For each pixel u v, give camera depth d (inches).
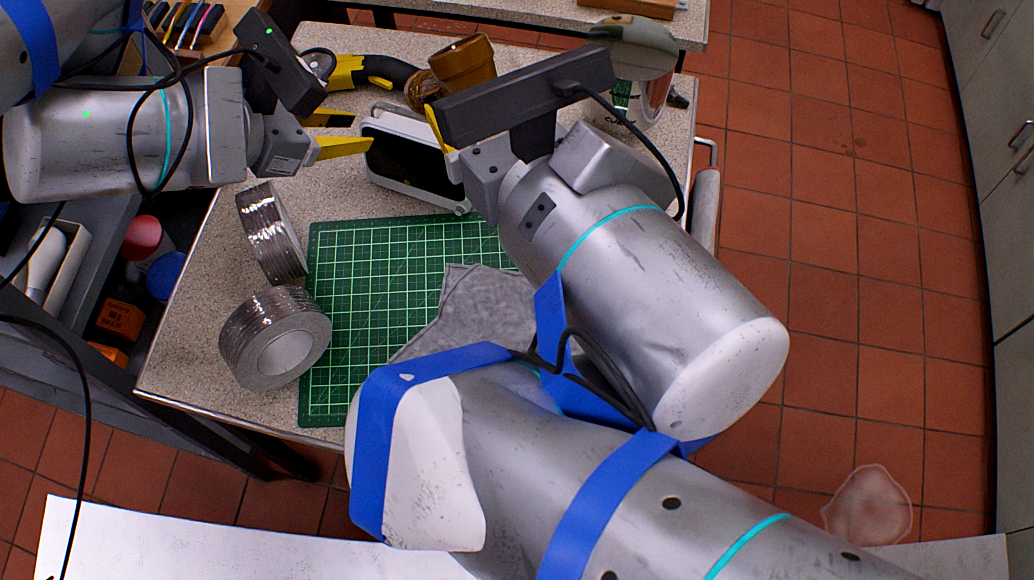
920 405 64.30
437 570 31.94
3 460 61.02
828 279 70.50
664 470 11.53
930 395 64.73
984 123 70.42
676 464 11.84
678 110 43.16
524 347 34.36
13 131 17.32
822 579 8.68
